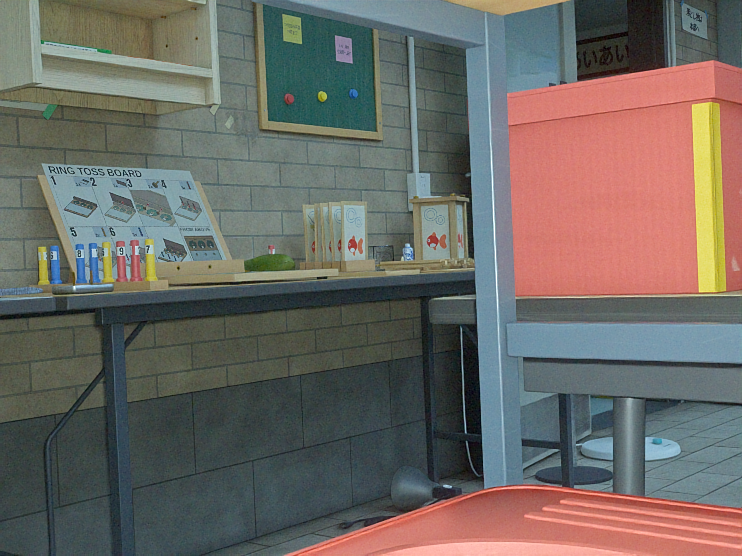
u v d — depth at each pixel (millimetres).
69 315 2420
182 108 2550
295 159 3004
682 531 603
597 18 8034
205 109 2749
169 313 1913
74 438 2421
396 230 3353
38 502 2347
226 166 2801
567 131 824
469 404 3640
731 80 767
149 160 2606
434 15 711
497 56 767
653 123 778
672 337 686
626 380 801
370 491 3224
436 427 3328
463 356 3618
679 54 5051
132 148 2567
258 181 2890
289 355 2968
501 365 763
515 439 775
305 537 2837
